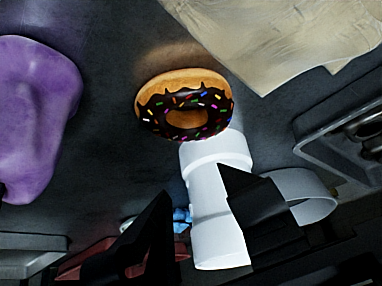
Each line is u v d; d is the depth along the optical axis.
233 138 0.366
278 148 0.442
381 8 0.247
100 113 0.314
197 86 0.256
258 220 0.102
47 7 0.207
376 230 0.079
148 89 0.262
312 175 0.509
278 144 0.431
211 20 0.230
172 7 0.218
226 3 0.205
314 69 0.302
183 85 0.254
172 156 0.417
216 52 0.262
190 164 0.362
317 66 0.299
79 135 0.343
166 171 0.456
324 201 0.565
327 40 0.245
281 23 0.228
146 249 0.140
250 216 0.102
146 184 0.487
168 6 0.217
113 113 0.317
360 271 0.079
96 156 0.389
